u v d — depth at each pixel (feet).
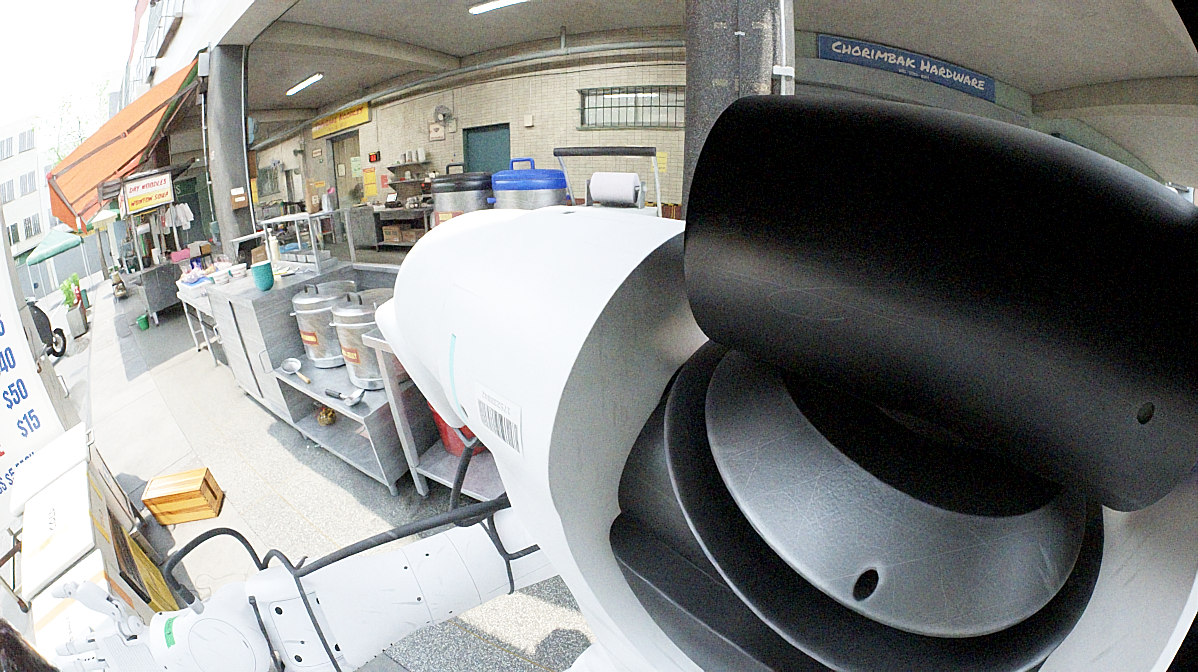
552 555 0.382
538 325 0.281
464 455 0.766
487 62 15.127
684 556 0.300
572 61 14.912
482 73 16.631
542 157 17.345
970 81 8.215
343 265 6.328
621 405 0.302
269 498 4.409
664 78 13.865
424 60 14.630
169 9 7.182
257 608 0.583
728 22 2.915
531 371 0.274
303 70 13.400
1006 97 7.642
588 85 15.147
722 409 0.224
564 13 11.935
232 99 7.506
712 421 0.223
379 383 4.706
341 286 5.295
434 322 0.425
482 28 12.988
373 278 6.446
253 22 6.020
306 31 8.952
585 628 3.288
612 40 13.896
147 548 2.512
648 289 0.278
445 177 3.938
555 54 13.979
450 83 17.463
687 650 0.291
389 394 4.158
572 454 0.279
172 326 10.780
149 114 5.909
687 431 0.229
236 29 5.936
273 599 0.603
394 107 19.330
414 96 18.552
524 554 0.985
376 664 2.626
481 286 0.349
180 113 10.031
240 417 6.116
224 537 3.524
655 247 0.270
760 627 0.231
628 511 0.343
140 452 4.410
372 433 4.312
